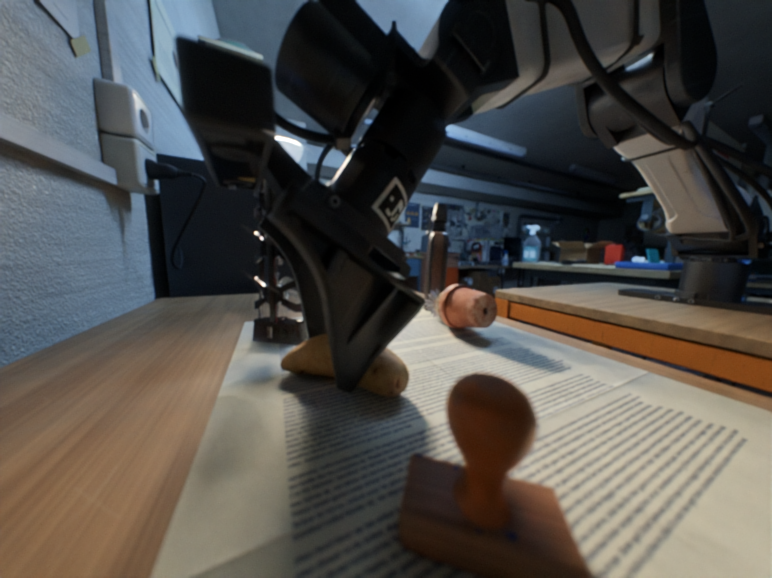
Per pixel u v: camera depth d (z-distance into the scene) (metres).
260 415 0.151
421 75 0.170
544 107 2.211
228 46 1.027
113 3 0.452
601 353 0.260
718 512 0.099
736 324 0.269
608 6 0.213
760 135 2.413
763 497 0.106
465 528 0.077
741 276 0.345
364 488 0.106
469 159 3.479
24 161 0.276
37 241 0.287
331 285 0.139
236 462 0.117
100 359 0.221
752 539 0.090
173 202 0.556
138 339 0.270
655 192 0.334
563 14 0.184
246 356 0.232
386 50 0.158
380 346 0.159
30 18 0.289
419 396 0.174
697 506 0.102
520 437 0.068
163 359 0.223
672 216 0.350
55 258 0.310
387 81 0.152
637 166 0.317
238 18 1.421
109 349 0.242
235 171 0.144
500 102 0.230
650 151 0.292
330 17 0.147
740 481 0.113
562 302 0.374
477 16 0.161
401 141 0.165
